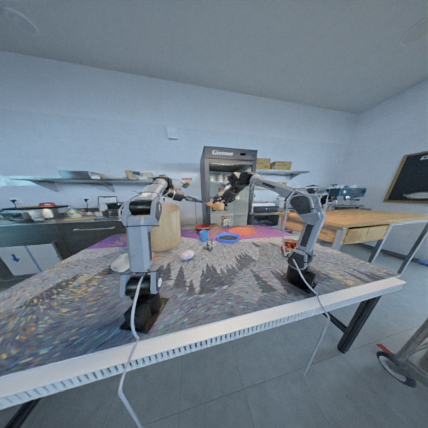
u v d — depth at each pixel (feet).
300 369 2.029
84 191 5.171
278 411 1.637
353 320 2.015
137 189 5.563
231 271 1.683
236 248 2.414
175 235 2.413
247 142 5.893
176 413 1.627
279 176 6.827
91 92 4.288
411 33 3.291
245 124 5.630
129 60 3.921
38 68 3.878
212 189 6.089
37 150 4.471
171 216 2.208
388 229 2.607
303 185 7.347
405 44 3.534
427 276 4.299
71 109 4.321
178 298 1.246
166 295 1.285
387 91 5.174
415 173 5.011
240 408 1.662
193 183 5.988
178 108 4.934
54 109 4.236
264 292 1.315
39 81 3.967
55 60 3.897
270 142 6.120
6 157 4.364
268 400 1.725
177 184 5.850
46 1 2.725
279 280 1.498
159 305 1.111
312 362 2.113
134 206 1.057
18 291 1.354
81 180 4.328
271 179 6.785
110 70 4.213
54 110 4.243
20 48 3.583
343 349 2.194
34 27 3.123
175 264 1.865
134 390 1.823
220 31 3.245
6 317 1.062
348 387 1.836
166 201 5.998
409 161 5.125
